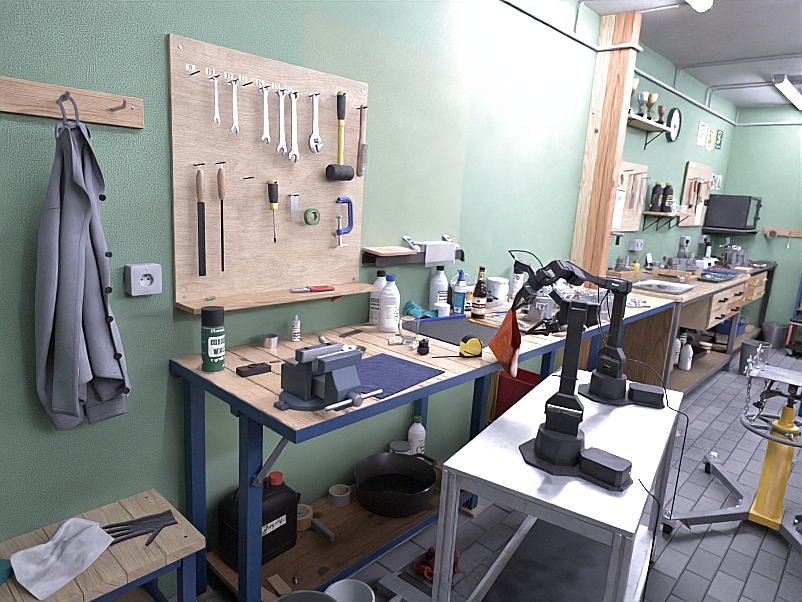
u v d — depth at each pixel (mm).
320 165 2004
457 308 2586
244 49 1726
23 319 1419
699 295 3655
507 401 3112
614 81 3393
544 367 2851
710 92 5284
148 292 1592
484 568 2148
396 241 2405
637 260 4444
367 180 2212
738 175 6175
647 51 4015
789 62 4201
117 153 1510
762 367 2494
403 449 2523
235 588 1773
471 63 2560
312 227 2029
